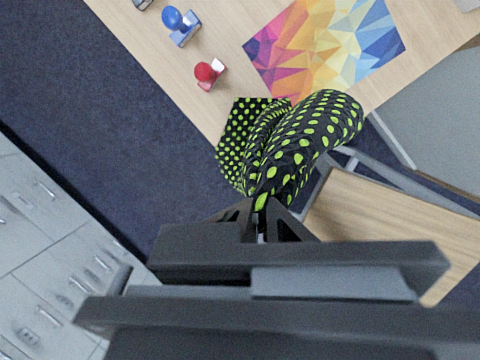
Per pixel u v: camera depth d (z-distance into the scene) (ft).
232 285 0.252
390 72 1.098
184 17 1.111
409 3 1.004
